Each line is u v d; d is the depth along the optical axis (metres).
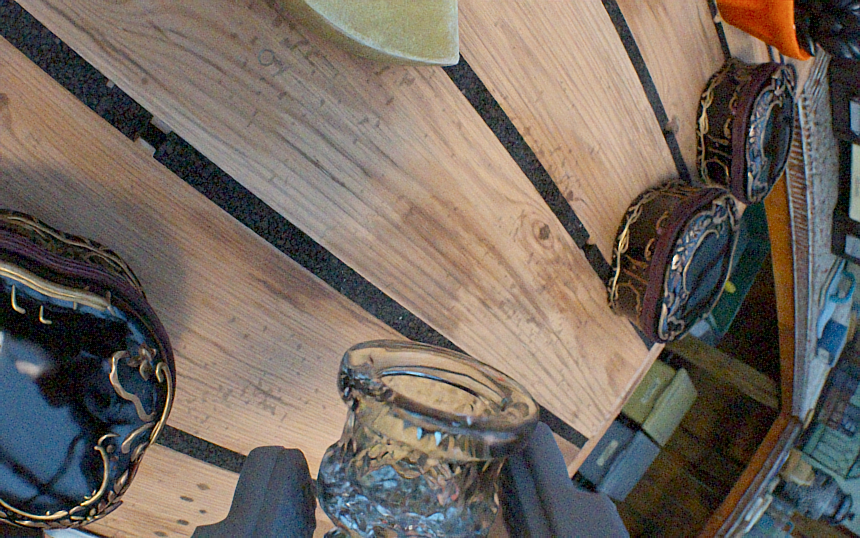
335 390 0.235
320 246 0.206
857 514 1.556
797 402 1.377
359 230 0.213
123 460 0.134
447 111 0.216
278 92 0.172
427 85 0.206
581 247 0.305
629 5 0.257
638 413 1.936
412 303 0.244
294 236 0.197
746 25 0.295
